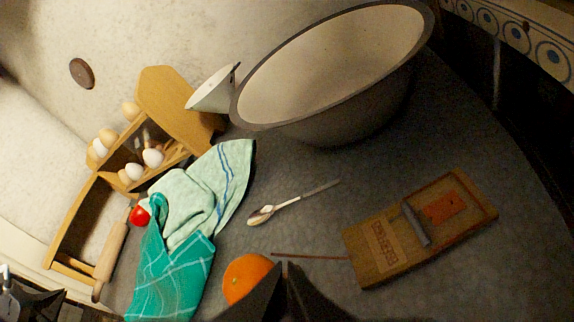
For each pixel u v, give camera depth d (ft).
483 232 0.367
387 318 0.372
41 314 0.469
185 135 1.126
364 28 0.859
